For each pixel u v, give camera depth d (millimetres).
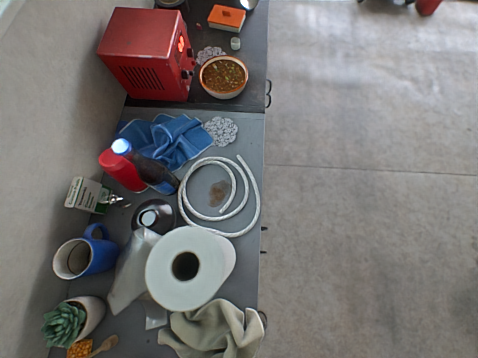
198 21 769
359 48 1959
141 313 467
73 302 429
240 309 473
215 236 327
